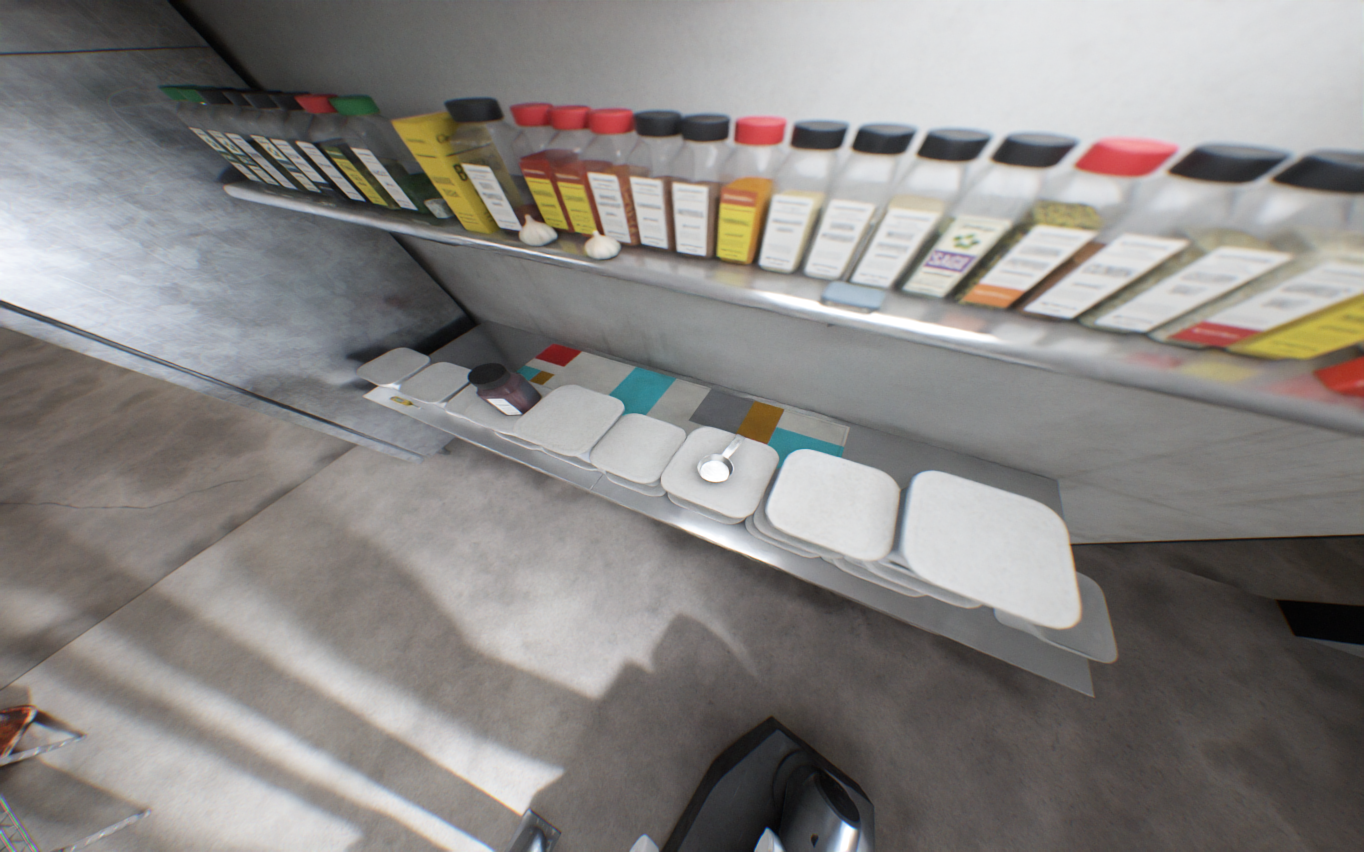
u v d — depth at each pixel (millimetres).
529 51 515
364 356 1210
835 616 1312
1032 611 401
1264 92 315
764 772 941
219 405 2080
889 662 1217
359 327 1156
